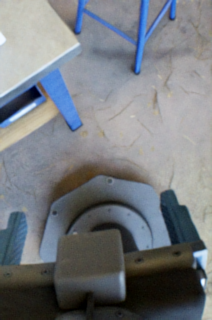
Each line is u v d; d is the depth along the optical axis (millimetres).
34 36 451
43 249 1180
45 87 655
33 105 1100
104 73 1274
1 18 467
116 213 1050
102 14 1312
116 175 1205
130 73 1249
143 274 157
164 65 1219
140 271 159
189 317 129
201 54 1181
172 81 1202
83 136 1258
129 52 1262
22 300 161
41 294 162
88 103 1273
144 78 1232
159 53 1230
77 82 1296
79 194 1181
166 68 1215
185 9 1220
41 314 148
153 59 1233
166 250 168
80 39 1319
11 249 227
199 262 173
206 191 1102
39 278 175
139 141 1202
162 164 1166
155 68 1226
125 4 1293
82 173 1238
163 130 1184
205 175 1115
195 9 1214
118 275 137
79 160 1248
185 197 1123
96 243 160
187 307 128
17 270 186
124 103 1238
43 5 455
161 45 1232
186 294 132
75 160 1252
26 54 450
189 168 1136
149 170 1176
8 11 467
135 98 1230
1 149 1135
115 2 1305
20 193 1283
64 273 146
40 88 1134
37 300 158
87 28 1318
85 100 1277
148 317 132
